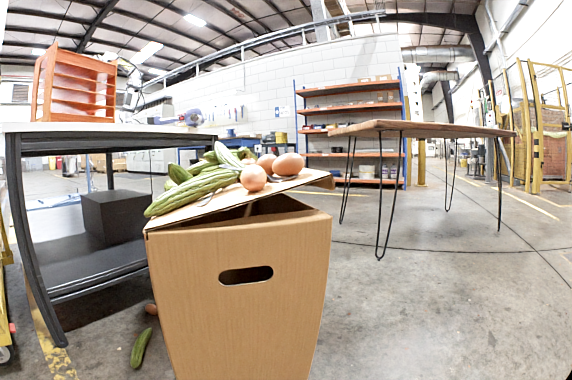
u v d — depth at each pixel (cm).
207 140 104.4
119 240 90.2
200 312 33.2
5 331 27.6
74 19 851.0
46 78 64.4
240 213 84.3
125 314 72.0
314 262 35.8
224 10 1081.2
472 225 117.3
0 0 43.8
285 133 422.0
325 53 380.4
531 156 141.9
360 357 46.7
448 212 159.0
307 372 38.3
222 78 534.7
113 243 87.8
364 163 358.8
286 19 1140.0
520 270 46.2
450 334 40.4
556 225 52.0
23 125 43.8
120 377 41.7
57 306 67.0
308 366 38.1
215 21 1170.3
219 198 39.1
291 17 1126.0
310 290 36.1
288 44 1518.7
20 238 43.1
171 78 1937.4
